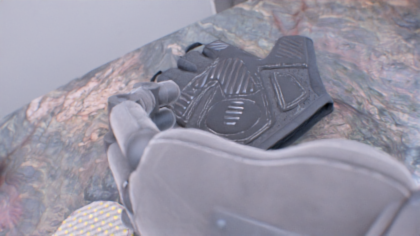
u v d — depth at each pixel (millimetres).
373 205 81
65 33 873
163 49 451
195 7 1024
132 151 124
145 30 988
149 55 447
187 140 114
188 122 306
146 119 143
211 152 109
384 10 418
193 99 320
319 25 416
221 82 326
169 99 198
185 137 116
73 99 407
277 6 484
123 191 137
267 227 93
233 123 280
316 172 89
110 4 893
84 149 328
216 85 328
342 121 281
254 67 339
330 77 330
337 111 292
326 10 445
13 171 326
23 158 339
